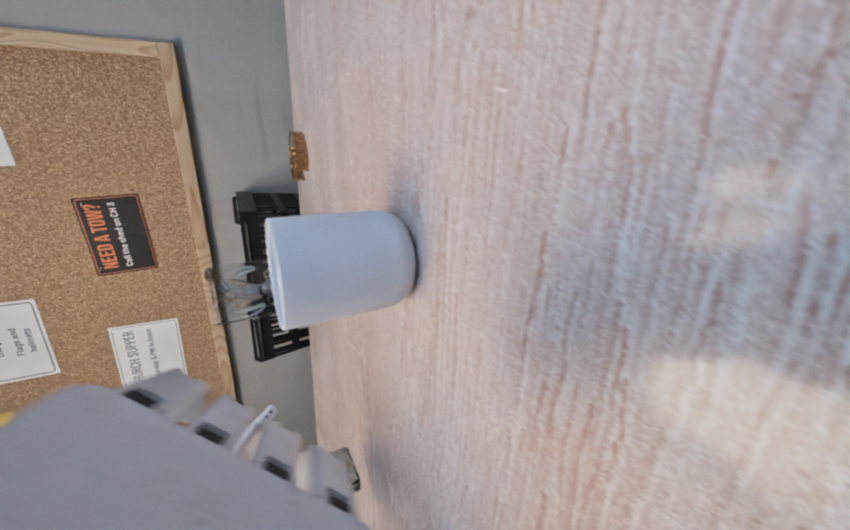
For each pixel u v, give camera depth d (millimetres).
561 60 140
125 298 1055
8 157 847
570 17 134
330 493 109
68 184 912
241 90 1013
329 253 239
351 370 526
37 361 1013
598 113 129
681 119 106
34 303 964
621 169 124
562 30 138
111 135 915
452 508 279
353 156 389
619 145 123
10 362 986
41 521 55
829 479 87
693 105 103
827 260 83
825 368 85
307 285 232
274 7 981
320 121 502
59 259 956
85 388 77
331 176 486
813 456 89
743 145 94
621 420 136
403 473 374
